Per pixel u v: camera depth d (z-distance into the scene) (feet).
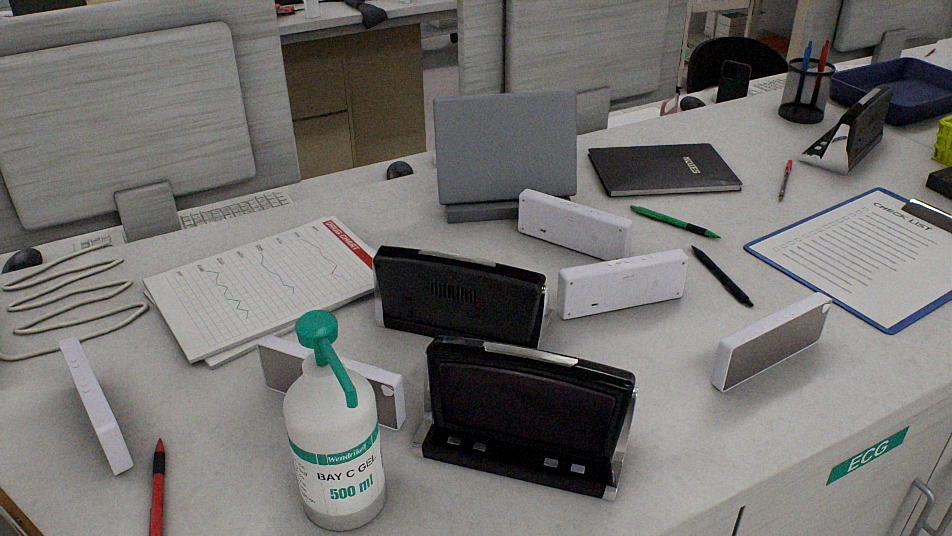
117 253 3.331
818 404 2.516
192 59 3.396
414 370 2.680
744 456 2.333
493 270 2.618
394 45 10.002
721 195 3.728
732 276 3.146
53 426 2.454
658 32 4.578
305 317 1.840
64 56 3.139
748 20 13.512
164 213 3.662
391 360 2.725
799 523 2.765
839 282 3.078
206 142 3.620
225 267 3.161
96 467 2.309
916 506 3.378
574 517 2.153
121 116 3.371
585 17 4.266
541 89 4.370
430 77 14.935
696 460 2.323
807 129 4.392
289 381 2.530
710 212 3.589
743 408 2.507
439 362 2.311
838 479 2.729
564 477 2.211
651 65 4.683
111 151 3.426
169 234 3.462
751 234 3.422
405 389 2.600
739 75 6.312
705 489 2.229
